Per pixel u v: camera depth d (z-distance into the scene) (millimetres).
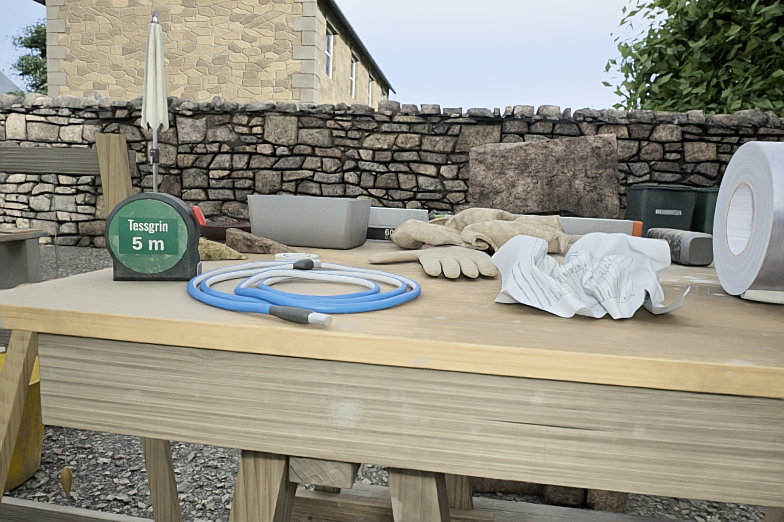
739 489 299
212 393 337
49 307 336
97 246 6142
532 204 1319
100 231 6099
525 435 312
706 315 403
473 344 300
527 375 298
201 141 5836
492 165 1346
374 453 327
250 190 5799
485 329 332
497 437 315
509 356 298
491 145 1353
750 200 508
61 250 5778
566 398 306
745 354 300
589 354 292
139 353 341
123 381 345
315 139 5596
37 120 6038
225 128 5749
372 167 5543
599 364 291
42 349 351
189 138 5798
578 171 1282
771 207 422
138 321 327
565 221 812
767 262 430
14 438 885
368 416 324
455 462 320
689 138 5079
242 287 401
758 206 447
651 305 373
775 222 418
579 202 1285
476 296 439
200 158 5813
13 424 882
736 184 502
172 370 339
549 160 1302
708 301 463
